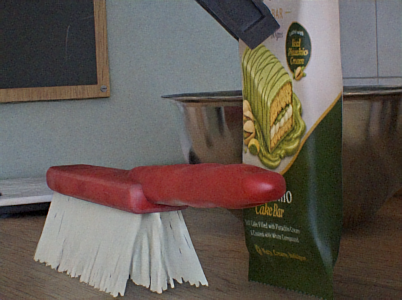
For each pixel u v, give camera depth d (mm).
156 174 582
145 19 1309
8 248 791
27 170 1248
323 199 570
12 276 681
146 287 626
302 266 590
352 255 708
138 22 1305
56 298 610
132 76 1304
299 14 564
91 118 1282
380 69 1281
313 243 570
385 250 722
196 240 793
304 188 570
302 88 567
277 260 607
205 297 597
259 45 596
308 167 568
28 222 924
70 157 1271
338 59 572
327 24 565
